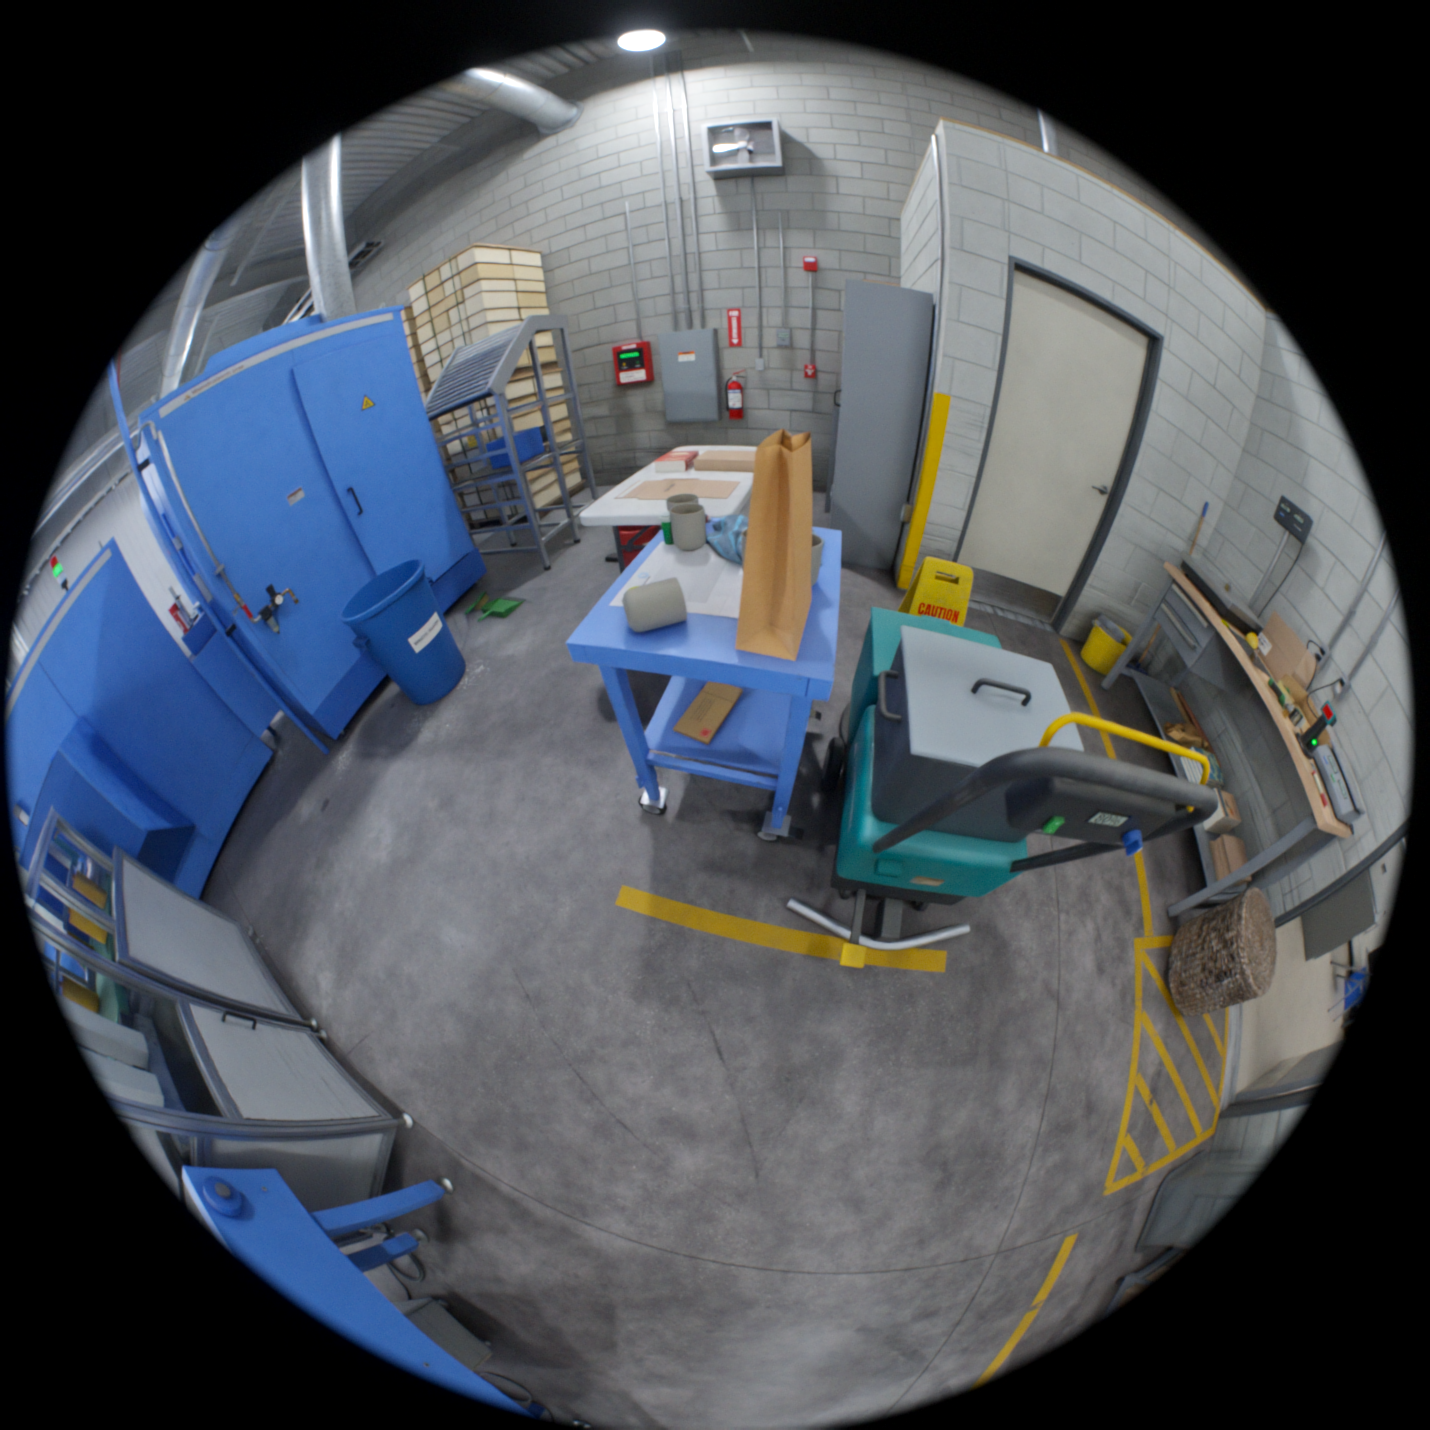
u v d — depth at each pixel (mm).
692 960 1049
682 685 1220
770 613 607
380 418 1211
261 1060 340
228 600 794
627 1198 568
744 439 3102
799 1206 535
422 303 1401
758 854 1249
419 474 1649
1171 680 1377
